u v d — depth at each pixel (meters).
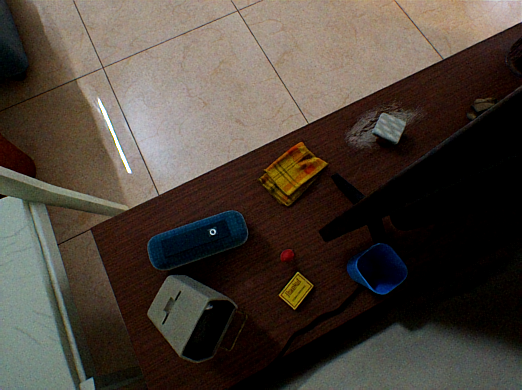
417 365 0.391
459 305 0.499
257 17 1.289
